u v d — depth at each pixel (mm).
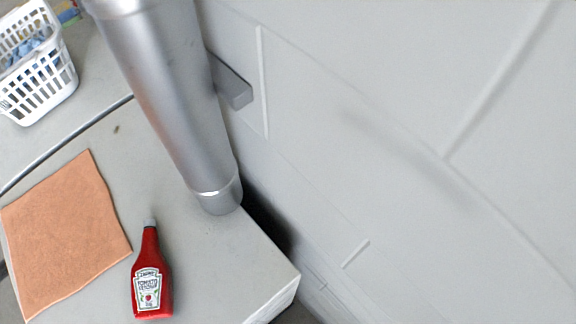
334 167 328
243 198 926
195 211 637
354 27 183
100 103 807
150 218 628
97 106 801
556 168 120
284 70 287
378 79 197
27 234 593
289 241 772
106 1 198
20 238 586
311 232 557
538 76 106
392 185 259
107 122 768
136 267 530
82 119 778
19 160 708
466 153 170
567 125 104
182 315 526
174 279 562
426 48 150
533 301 178
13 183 684
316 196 424
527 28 98
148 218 628
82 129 774
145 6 214
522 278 179
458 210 205
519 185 147
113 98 815
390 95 197
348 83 226
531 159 132
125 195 656
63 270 555
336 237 462
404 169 232
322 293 882
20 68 582
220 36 350
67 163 694
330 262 582
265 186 620
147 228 585
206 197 536
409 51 161
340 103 249
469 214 197
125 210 636
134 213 633
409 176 232
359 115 238
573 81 92
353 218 368
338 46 207
